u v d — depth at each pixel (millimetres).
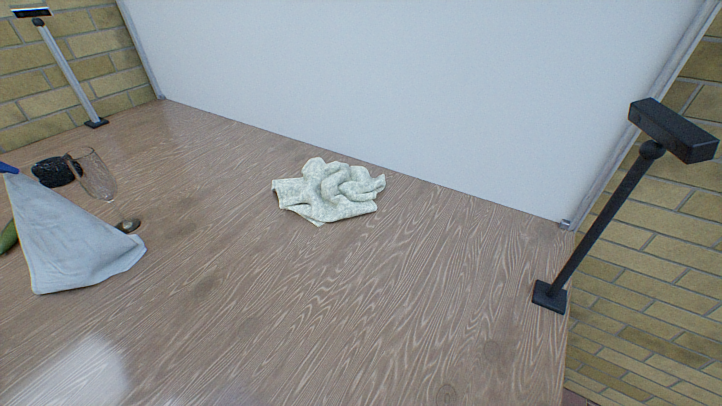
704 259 815
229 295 655
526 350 576
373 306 640
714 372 981
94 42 1190
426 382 532
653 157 421
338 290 667
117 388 519
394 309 635
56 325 600
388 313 629
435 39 728
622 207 843
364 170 912
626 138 639
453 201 897
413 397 515
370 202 879
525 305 647
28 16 971
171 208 857
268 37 955
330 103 982
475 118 787
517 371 548
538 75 669
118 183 939
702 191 736
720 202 731
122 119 1256
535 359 564
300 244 765
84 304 634
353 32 815
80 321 606
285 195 875
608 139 673
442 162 905
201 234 785
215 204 872
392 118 903
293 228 806
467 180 898
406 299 653
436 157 905
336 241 774
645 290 942
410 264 723
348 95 932
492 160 827
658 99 581
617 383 1209
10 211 839
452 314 629
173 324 604
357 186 866
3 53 1004
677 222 798
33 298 643
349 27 812
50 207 595
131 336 585
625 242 891
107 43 1225
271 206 869
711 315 887
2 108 1043
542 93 684
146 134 1167
